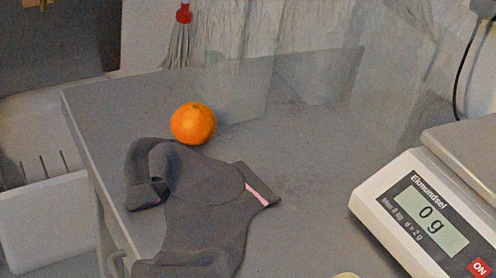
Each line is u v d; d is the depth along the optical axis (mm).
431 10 954
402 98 914
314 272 570
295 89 832
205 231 559
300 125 763
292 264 569
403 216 608
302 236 604
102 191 565
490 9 785
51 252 1386
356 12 1103
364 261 605
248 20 1435
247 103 764
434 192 617
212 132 653
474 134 673
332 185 686
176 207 571
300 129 756
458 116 928
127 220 538
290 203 637
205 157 646
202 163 637
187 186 598
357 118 823
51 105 1461
